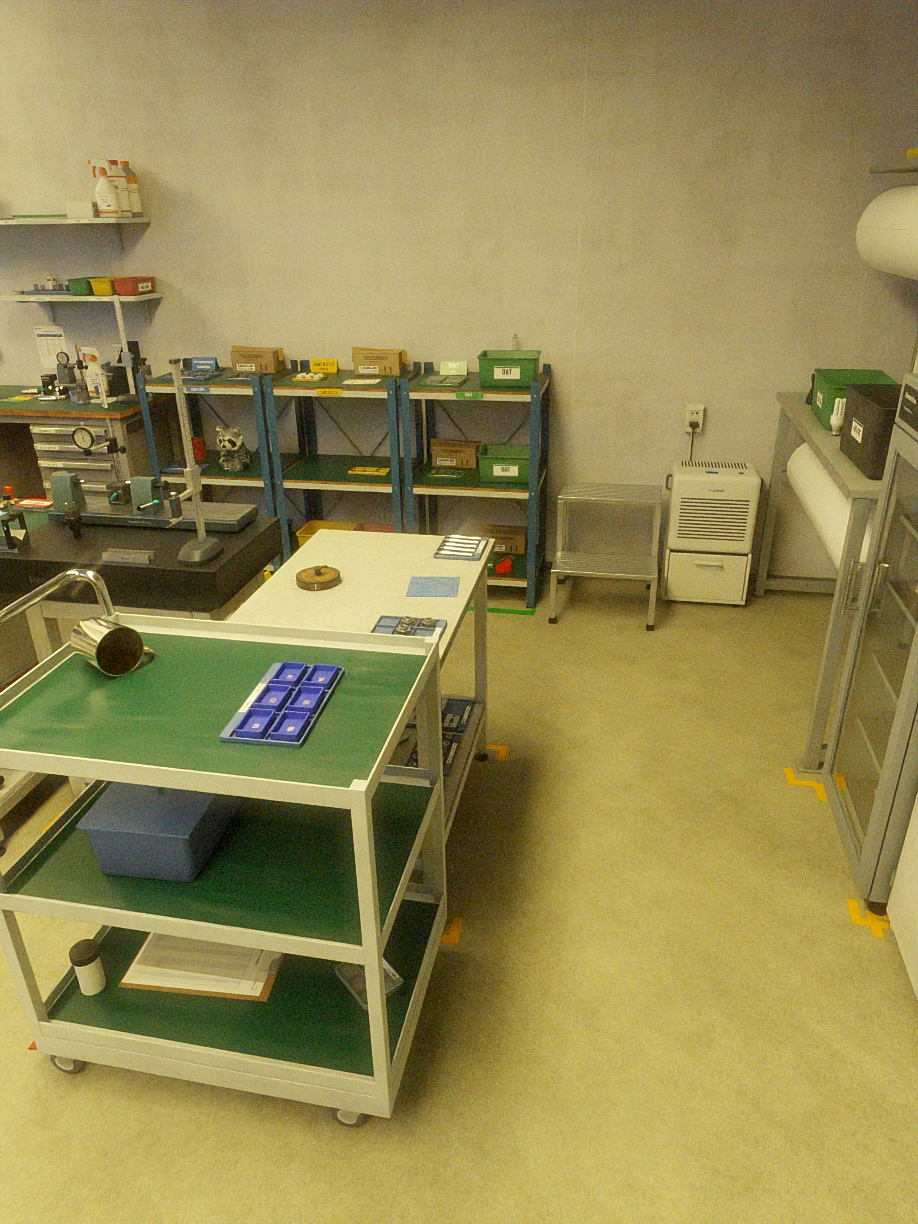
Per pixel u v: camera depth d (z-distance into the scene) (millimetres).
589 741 2814
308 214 3687
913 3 2983
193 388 3643
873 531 2162
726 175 3316
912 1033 1800
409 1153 1586
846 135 3185
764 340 3540
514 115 3372
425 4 3273
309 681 1559
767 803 2506
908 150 2901
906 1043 1779
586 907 2141
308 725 1429
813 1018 1837
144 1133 1629
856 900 2148
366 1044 1606
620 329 3634
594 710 2989
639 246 3483
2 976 1973
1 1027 1848
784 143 3234
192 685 1563
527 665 3294
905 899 1924
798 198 3301
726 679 3172
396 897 1470
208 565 2025
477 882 2227
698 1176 1540
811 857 2294
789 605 3757
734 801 2516
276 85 3496
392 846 1625
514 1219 1479
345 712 1470
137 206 3746
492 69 3321
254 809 1733
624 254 3507
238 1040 1618
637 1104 1666
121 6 3485
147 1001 1702
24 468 4269
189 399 4130
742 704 3010
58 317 4119
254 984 1732
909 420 1941
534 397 3373
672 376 3674
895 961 1973
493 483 3639
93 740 1402
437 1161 1572
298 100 3504
